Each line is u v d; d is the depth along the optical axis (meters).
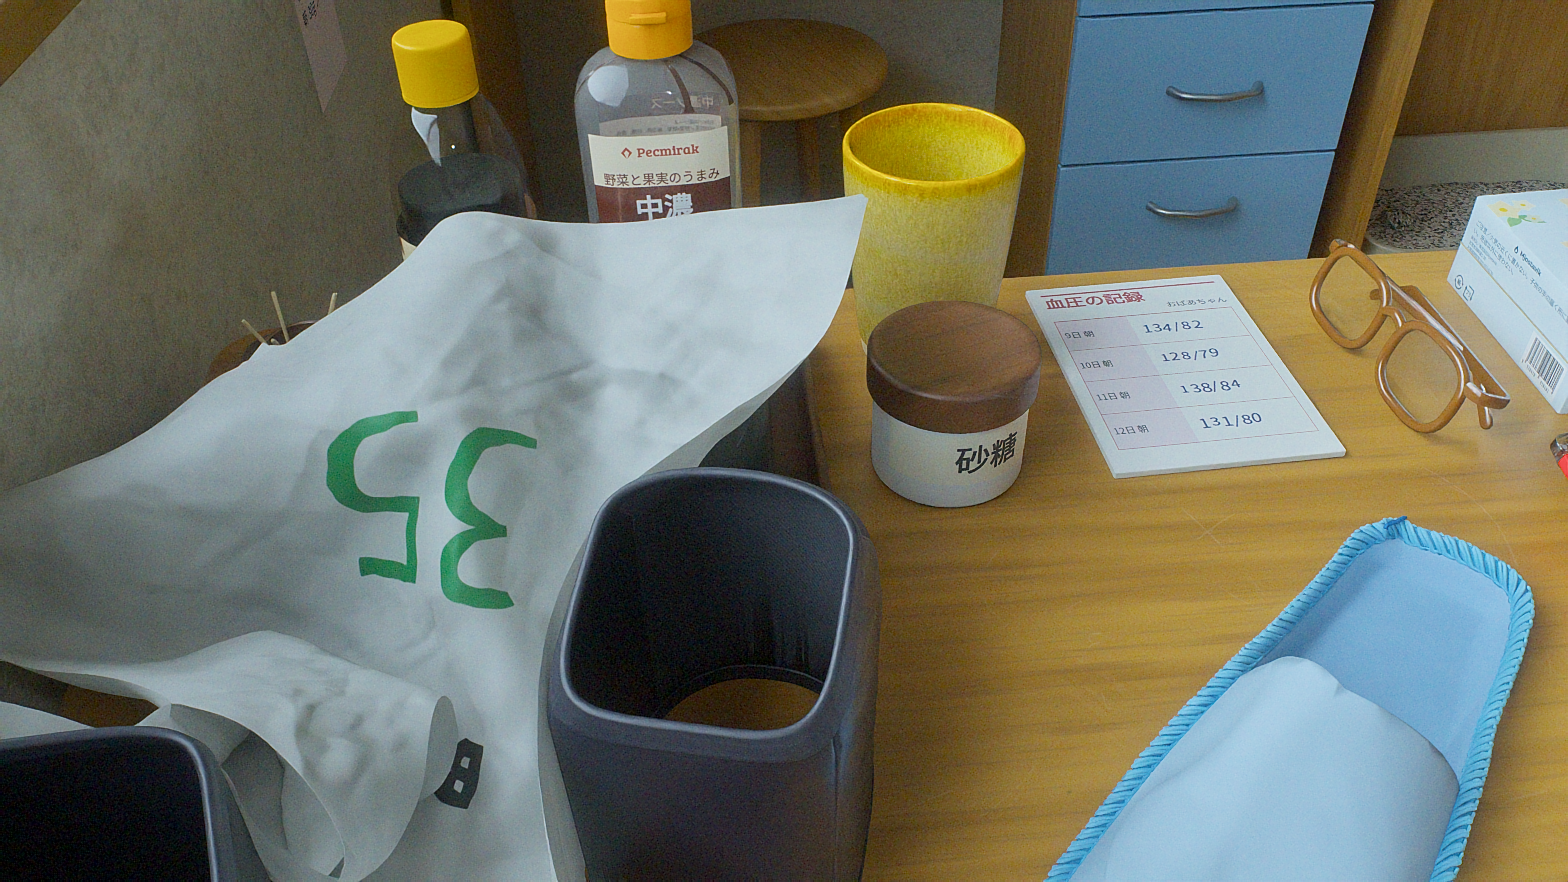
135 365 0.610
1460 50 1.920
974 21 1.854
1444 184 2.022
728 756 0.326
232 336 0.738
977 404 0.506
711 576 0.442
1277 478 0.555
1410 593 0.497
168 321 0.651
